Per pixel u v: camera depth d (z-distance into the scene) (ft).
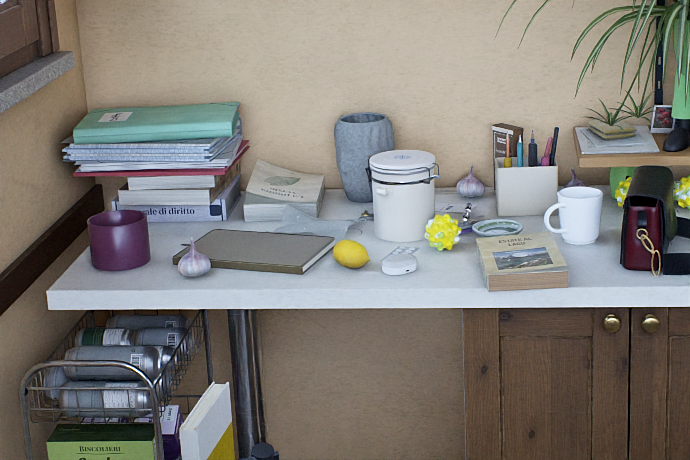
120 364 7.899
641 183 7.785
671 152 8.563
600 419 7.833
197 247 8.370
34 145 8.670
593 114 9.345
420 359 10.048
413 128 9.521
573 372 7.785
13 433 8.249
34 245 8.562
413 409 10.178
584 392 7.815
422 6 9.254
